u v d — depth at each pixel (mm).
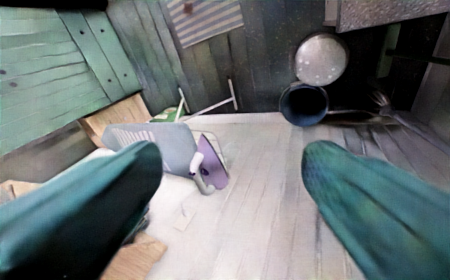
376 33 784
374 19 218
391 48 722
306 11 868
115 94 1610
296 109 1188
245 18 1031
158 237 667
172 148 773
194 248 591
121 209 52
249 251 534
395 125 852
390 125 864
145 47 1551
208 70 1401
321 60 681
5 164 1193
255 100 1373
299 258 475
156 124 723
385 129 849
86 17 1323
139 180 63
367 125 922
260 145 1054
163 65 1589
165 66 1585
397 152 697
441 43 677
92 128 1527
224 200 755
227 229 626
